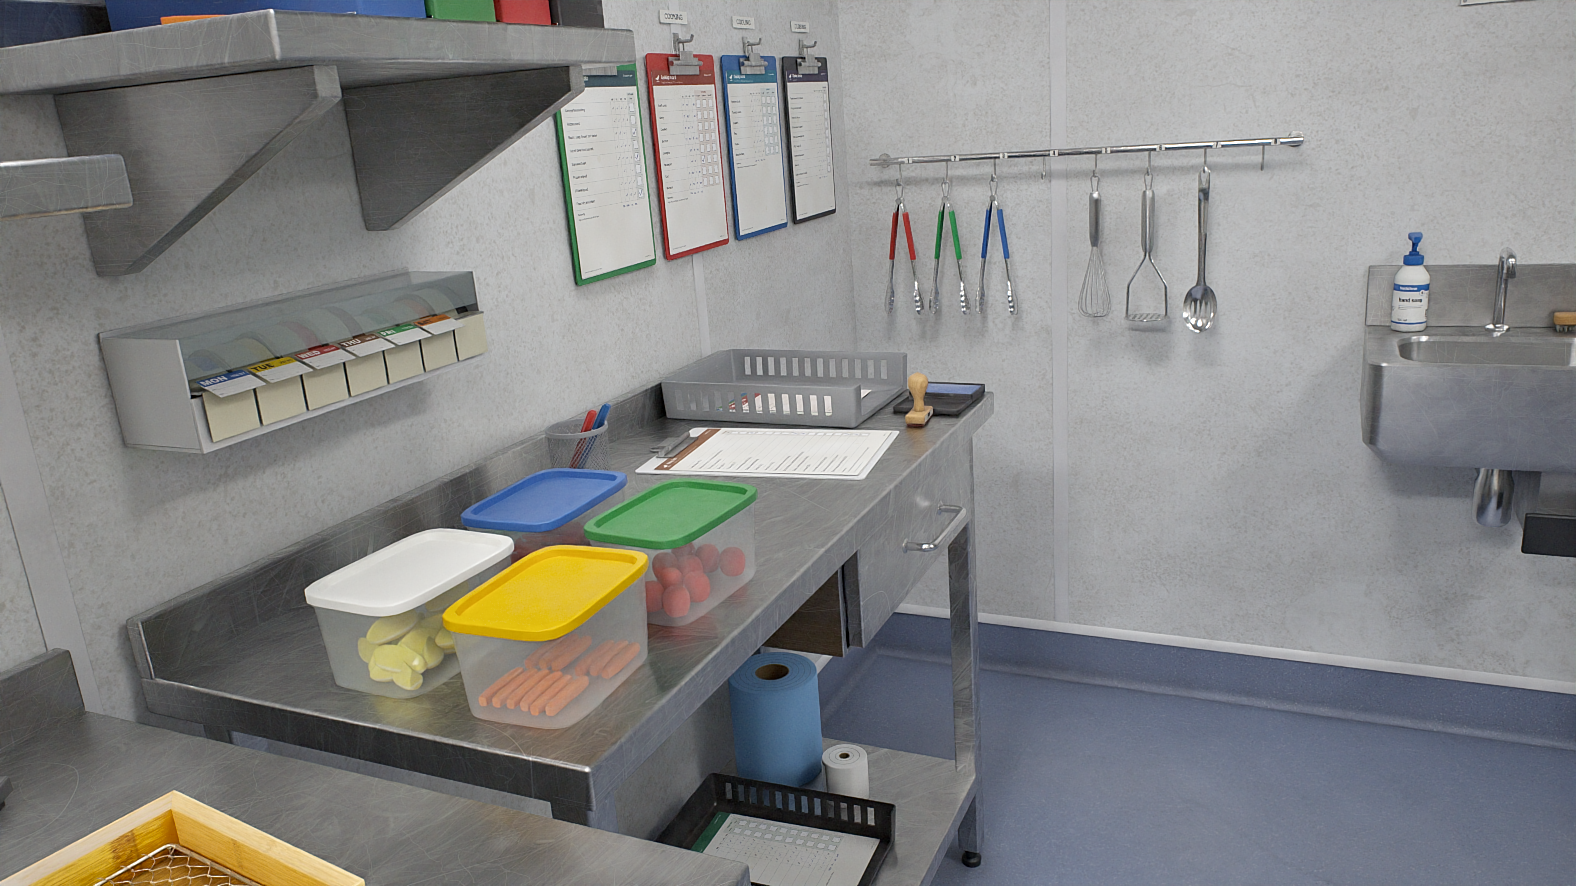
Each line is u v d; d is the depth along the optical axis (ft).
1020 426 8.747
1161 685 8.853
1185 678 8.762
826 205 8.312
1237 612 8.460
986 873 6.940
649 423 6.156
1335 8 7.124
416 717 3.222
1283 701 8.492
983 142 8.254
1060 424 8.605
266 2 3.065
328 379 3.799
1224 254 7.796
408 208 4.280
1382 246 7.388
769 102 7.391
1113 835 7.204
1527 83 6.828
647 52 6.134
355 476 4.428
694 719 7.008
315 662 3.612
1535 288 7.067
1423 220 7.252
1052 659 9.180
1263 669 8.490
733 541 4.371
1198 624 8.609
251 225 3.940
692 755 7.009
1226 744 8.096
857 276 8.951
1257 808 7.364
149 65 2.835
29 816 2.874
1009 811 7.523
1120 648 8.912
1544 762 7.620
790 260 7.906
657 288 6.354
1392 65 7.085
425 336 4.105
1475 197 7.101
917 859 6.081
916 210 8.604
